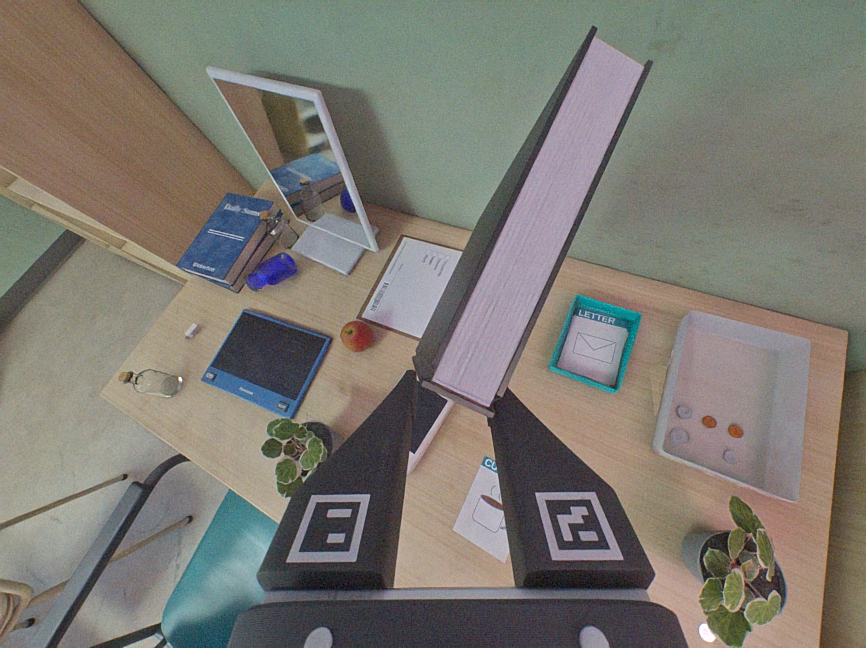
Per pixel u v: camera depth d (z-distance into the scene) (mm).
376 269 725
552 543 84
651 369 545
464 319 125
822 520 437
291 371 653
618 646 66
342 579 82
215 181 928
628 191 466
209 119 787
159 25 580
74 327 1865
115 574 1304
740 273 510
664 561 450
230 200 810
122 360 1712
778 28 272
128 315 1826
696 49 304
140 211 801
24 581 1360
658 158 407
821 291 477
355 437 118
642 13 299
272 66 549
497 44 372
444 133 517
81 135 673
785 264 463
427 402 563
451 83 438
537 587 83
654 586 442
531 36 351
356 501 95
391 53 437
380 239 755
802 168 352
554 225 131
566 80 133
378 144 606
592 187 133
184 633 779
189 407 677
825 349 511
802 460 465
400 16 391
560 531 86
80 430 1593
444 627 69
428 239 730
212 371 687
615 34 320
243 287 774
